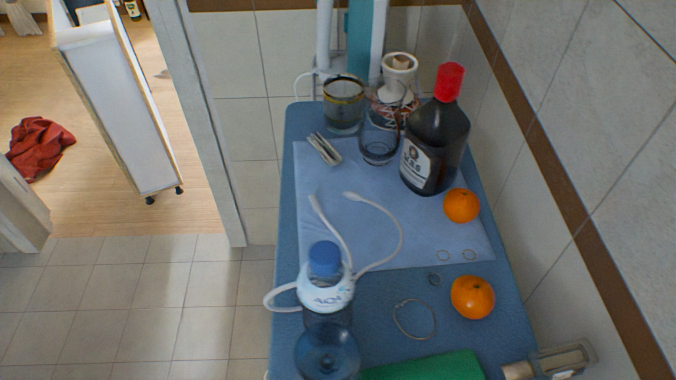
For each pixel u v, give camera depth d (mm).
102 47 1347
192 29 1040
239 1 981
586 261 538
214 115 1246
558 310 609
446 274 627
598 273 515
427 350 555
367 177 755
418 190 707
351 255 646
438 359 529
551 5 604
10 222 1601
